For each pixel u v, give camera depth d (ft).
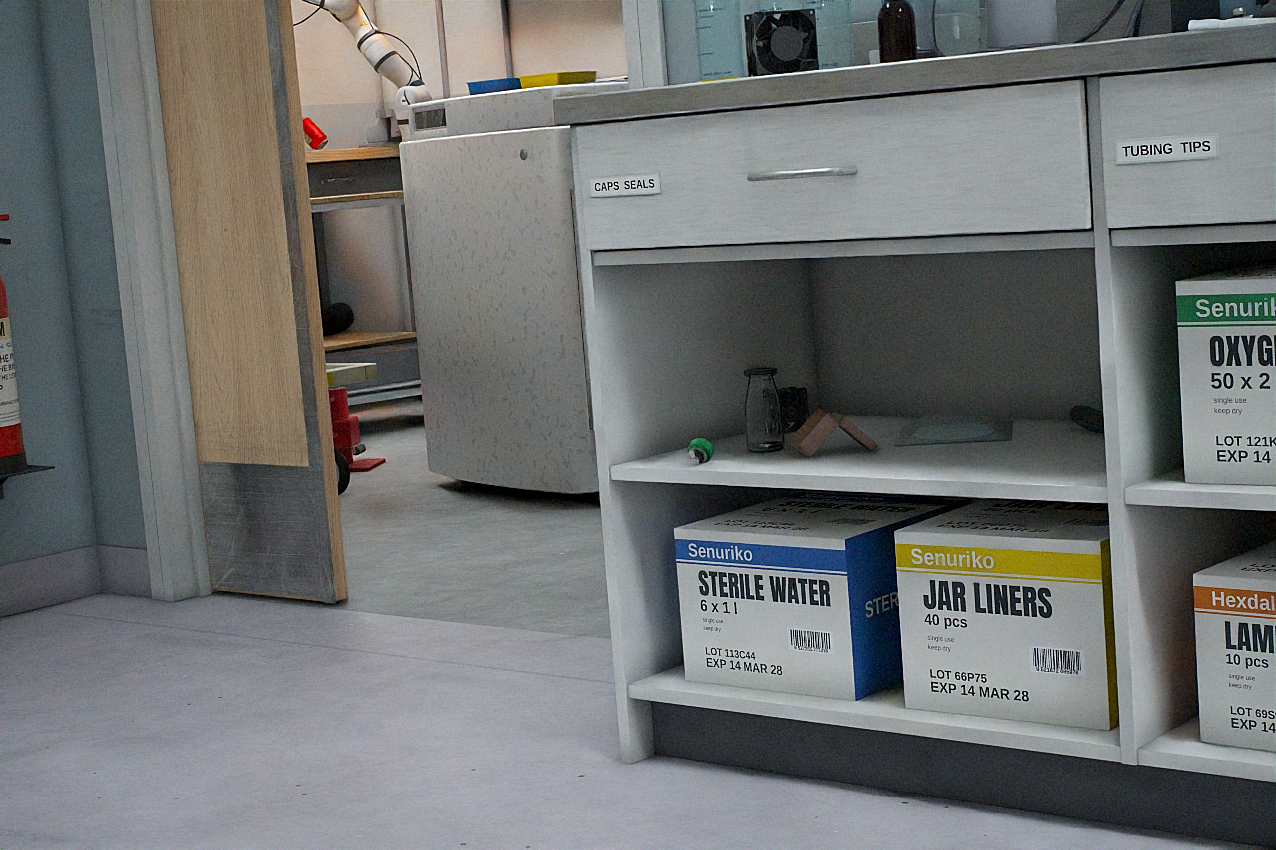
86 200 13.950
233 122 13.294
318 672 11.599
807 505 9.550
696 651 9.258
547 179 16.062
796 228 8.358
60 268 14.157
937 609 8.430
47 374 14.095
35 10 13.973
